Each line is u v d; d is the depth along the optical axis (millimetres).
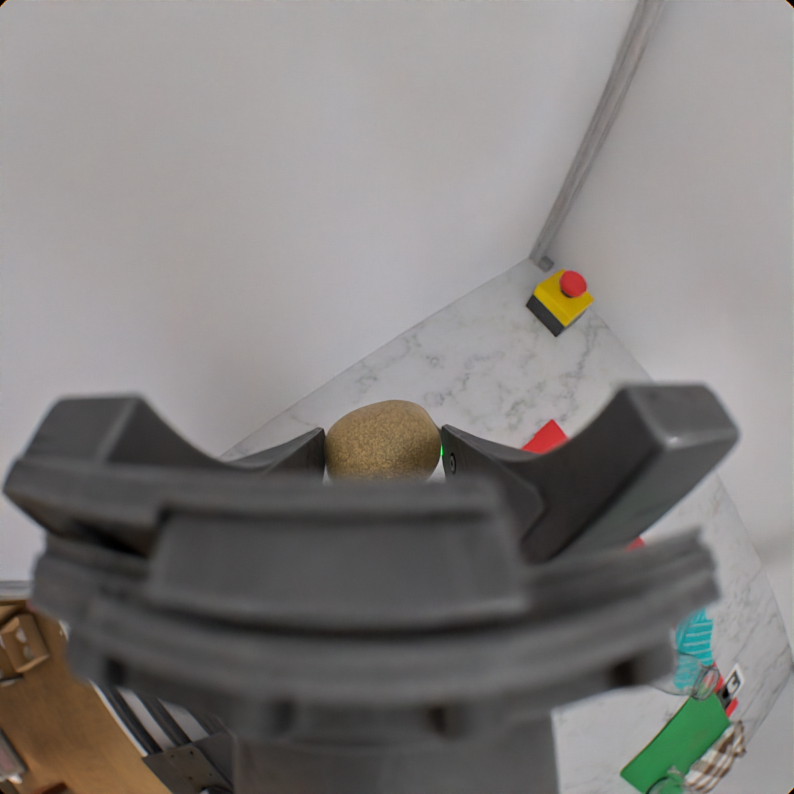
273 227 198
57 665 718
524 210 385
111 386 196
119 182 106
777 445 280
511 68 174
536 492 60
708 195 232
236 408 342
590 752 259
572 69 195
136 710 256
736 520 379
